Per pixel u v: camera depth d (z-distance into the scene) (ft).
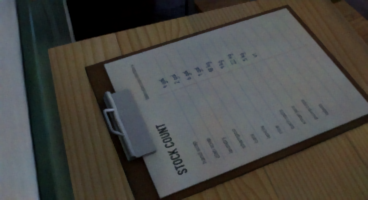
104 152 1.619
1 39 1.233
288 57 1.884
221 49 1.920
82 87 1.819
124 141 1.593
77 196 1.508
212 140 1.624
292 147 1.607
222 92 1.767
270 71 1.835
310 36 1.965
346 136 1.648
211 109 1.714
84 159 1.601
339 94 1.751
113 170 1.571
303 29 1.995
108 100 1.713
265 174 1.550
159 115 1.700
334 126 1.653
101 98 1.767
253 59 1.880
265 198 1.492
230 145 1.609
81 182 1.542
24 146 1.170
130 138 1.623
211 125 1.666
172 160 1.573
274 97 1.747
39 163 1.237
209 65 1.861
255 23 2.024
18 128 1.154
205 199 1.494
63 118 1.720
